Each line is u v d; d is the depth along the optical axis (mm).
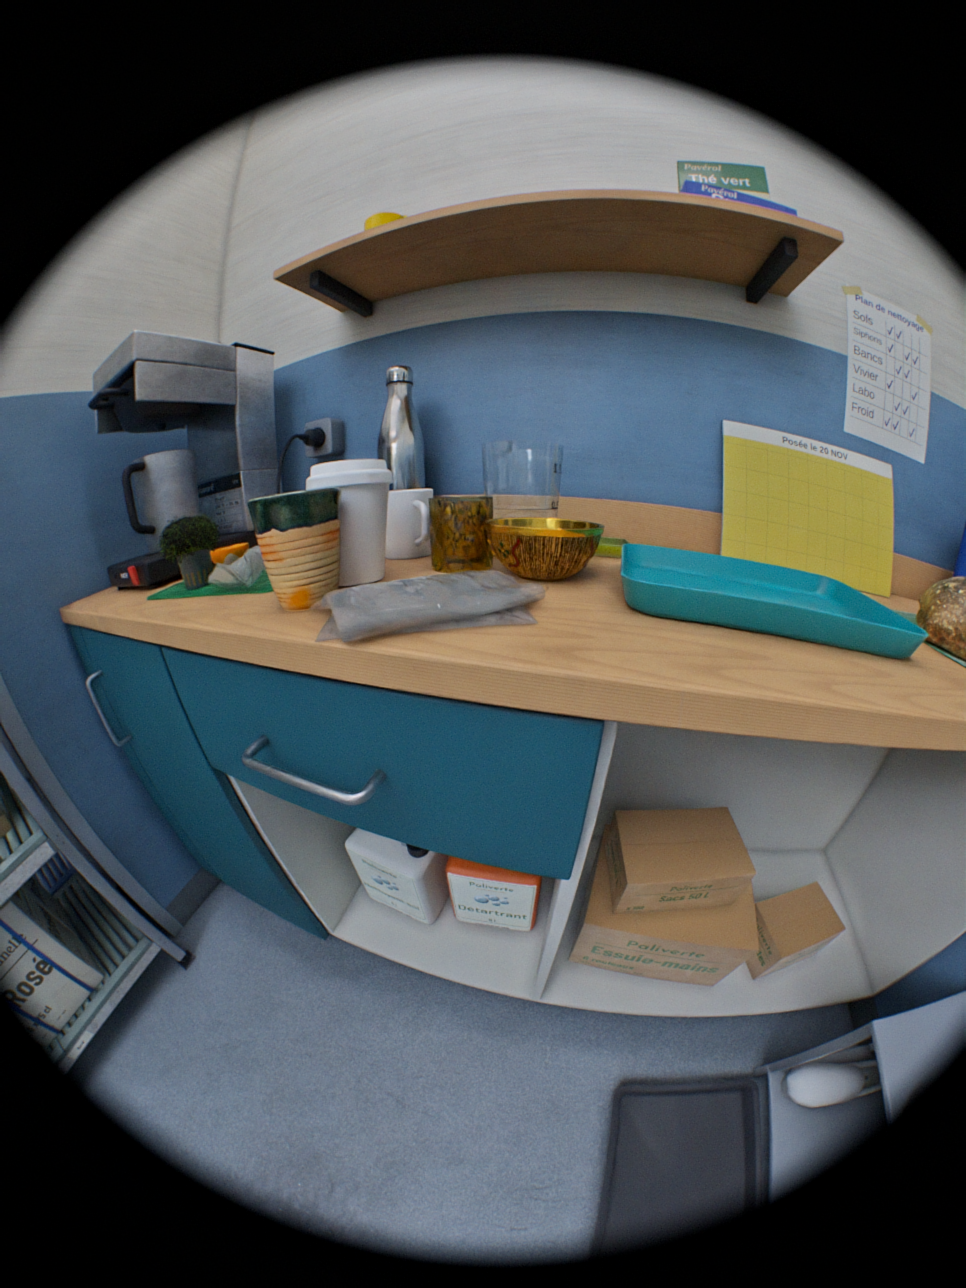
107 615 326
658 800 828
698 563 424
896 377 320
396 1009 595
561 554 331
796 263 245
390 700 248
